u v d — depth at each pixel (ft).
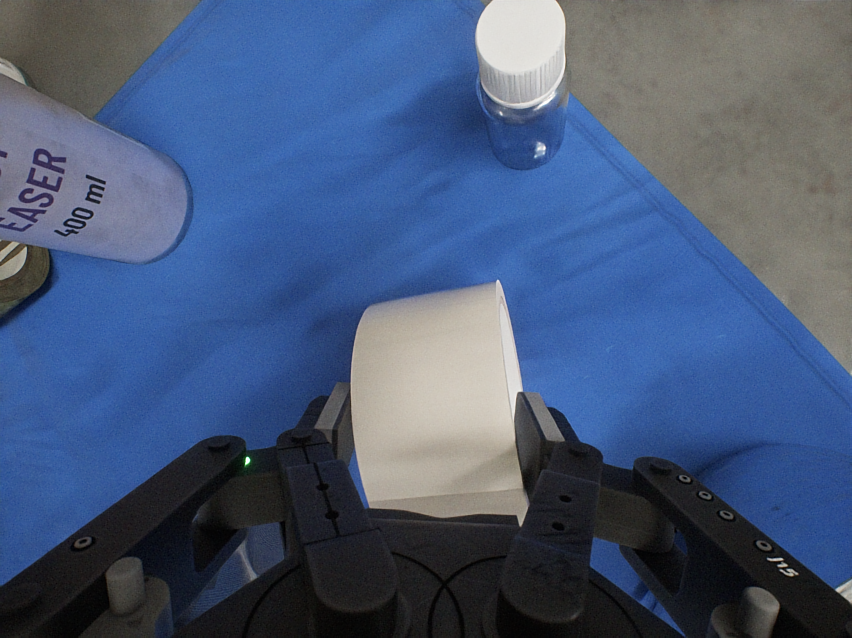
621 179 0.734
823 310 0.675
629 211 0.730
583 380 0.735
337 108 0.841
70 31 0.982
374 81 0.828
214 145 0.892
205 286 0.885
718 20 0.718
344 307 0.824
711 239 0.704
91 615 0.249
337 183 0.836
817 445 0.666
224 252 0.879
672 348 0.710
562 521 0.288
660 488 0.358
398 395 0.483
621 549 0.402
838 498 0.471
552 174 0.757
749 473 0.606
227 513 0.376
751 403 0.685
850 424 0.658
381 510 0.326
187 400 0.884
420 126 0.807
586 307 0.739
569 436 0.465
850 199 0.673
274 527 0.775
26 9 1.009
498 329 0.487
